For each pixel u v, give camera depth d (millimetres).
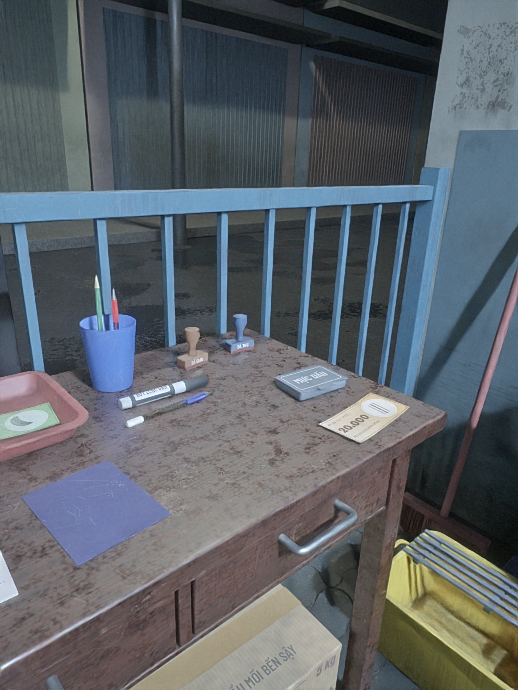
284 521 517
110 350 702
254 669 820
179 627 511
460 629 1263
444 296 1540
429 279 1549
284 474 559
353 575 1420
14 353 1266
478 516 1615
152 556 440
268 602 944
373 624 843
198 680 800
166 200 882
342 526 600
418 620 1057
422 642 1073
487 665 1175
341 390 766
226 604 551
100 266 851
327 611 1304
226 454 593
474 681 990
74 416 621
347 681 915
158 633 490
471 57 1334
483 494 1585
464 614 1282
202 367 830
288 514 518
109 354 704
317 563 1457
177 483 538
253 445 613
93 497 510
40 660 361
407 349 1616
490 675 949
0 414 657
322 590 1367
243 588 564
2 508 491
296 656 844
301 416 686
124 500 507
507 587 1138
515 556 1473
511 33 1251
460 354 1541
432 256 1520
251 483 542
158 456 584
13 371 1280
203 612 528
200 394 720
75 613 383
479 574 1175
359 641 865
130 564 430
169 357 866
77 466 560
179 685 791
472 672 987
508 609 1082
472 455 1585
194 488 531
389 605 1123
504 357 1439
